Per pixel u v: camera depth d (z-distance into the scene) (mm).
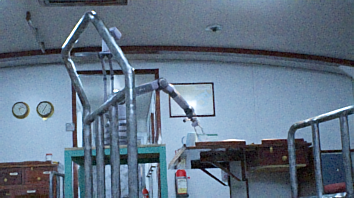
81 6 4329
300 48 5277
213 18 4642
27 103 5691
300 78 5867
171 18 4651
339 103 5848
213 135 5730
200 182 5658
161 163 3023
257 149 3434
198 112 5752
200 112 5753
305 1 4204
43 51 5124
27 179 5134
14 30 4731
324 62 5454
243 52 5401
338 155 5696
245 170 3794
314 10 4360
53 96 5714
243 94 5812
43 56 5357
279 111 5804
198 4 4347
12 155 5607
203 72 5826
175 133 5719
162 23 4769
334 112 2137
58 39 5064
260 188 3761
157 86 3522
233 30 4916
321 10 4349
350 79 5891
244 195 3852
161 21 4720
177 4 4349
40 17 4495
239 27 4834
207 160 3790
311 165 3441
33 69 5745
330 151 5692
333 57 5432
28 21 4348
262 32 4929
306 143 3411
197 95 5777
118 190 1713
